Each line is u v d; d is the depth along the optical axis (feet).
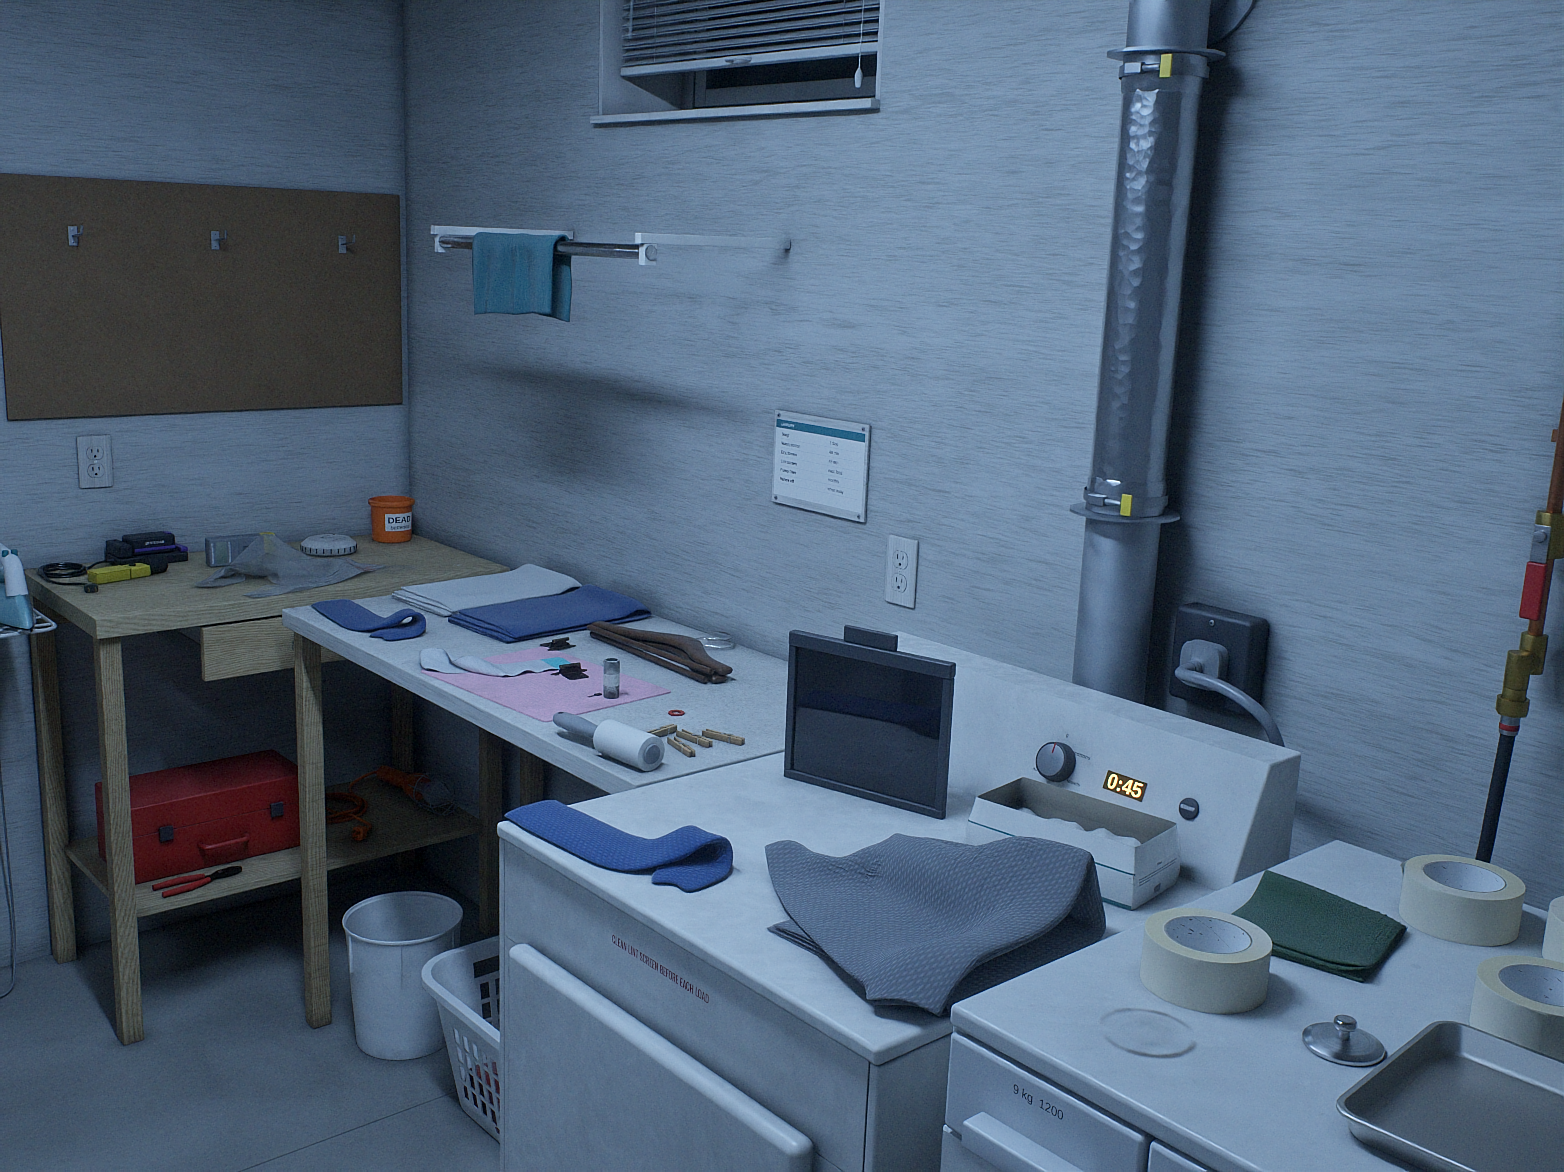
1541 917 5.242
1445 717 6.017
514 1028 6.112
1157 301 6.420
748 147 8.803
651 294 9.674
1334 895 5.153
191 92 10.779
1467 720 5.951
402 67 11.764
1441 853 6.094
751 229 8.865
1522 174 5.562
